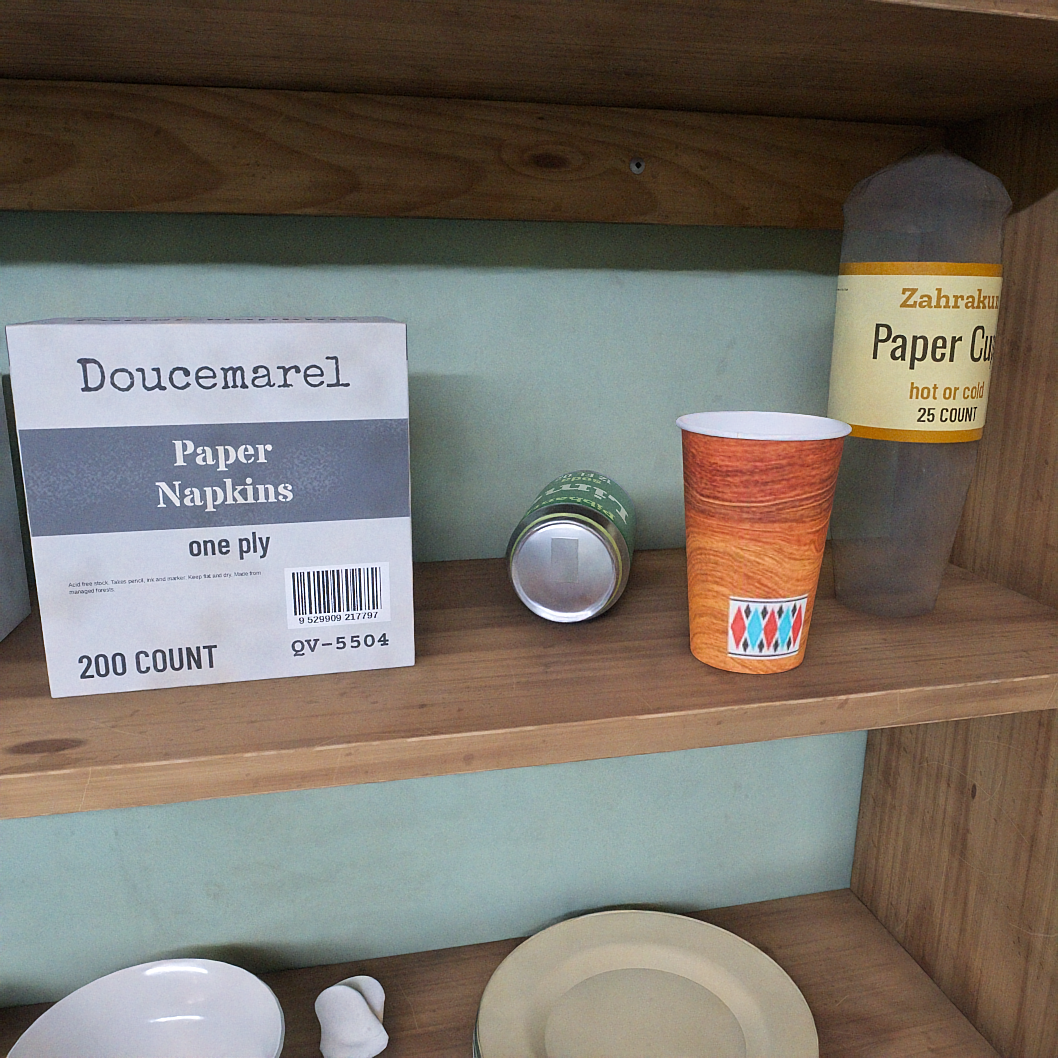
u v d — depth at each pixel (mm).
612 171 566
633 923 673
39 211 514
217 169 517
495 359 598
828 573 601
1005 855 587
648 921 675
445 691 420
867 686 429
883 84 486
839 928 719
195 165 514
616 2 353
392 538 429
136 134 503
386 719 392
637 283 607
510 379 603
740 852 737
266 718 392
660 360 623
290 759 367
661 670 446
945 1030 618
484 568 605
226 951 657
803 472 410
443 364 591
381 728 384
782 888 756
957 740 628
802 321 639
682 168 575
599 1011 609
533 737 389
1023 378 554
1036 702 446
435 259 574
